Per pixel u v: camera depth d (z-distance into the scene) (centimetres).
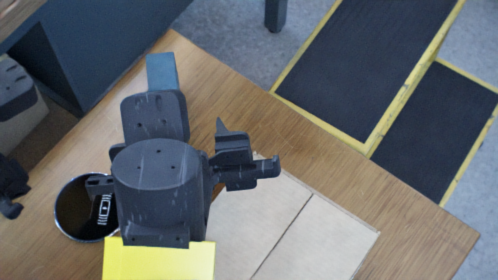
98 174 95.5
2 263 91.2
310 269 79.8
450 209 171.9
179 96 54.3
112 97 101.2
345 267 79.9
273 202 83.1
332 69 132.5
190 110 100.3
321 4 196.7
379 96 129.9
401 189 95.4
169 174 47.9
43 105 159.4
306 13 195.5
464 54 190.1
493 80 186.8
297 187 83.9
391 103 129.7
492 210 171.8
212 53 190.1
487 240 168.7
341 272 79.6
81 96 159.4
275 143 98.2
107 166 96.8
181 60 103.7
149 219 48.0
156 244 48.2
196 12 195.6
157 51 104.4
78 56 148.2
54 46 138.5
